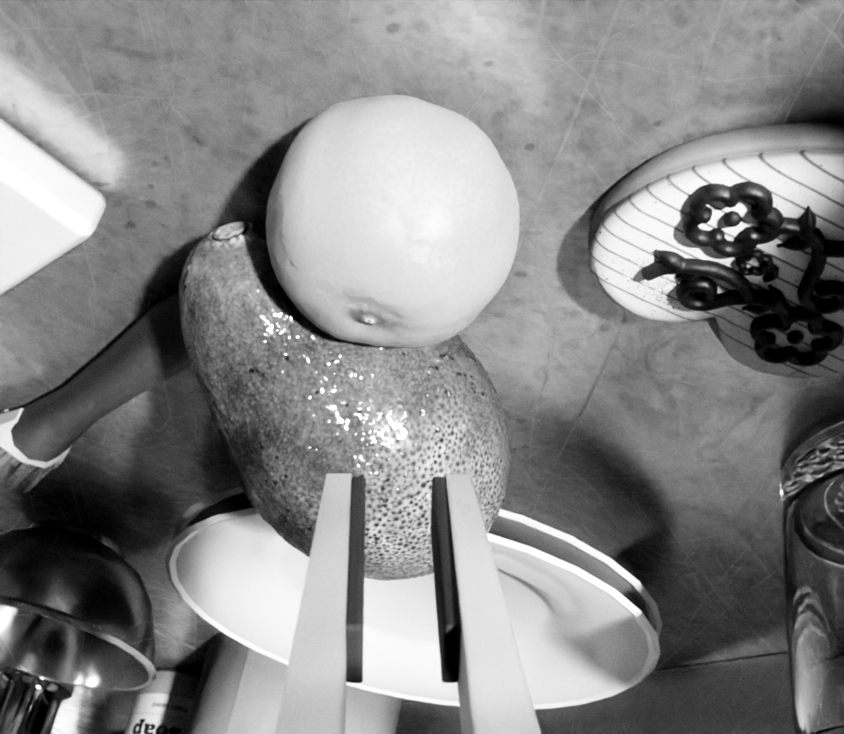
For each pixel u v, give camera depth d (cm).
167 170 29.2
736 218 25.0
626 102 24.5
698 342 31.2
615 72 23.8
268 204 25.1
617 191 26.3
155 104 27.2
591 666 46.8
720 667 50.6
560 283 30.2
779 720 47.1
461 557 13.6
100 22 25.3
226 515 39.8
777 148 23.8
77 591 47.5
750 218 25.1
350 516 14.5
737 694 49.2
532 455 38.3
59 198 29.1
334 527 14.1
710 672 50.9
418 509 27.5
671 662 52.3
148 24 25.1
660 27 22.7
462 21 23.5
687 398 33.7
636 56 23.4
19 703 75.3
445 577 13.4
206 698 58.2
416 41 24.1
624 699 53.7
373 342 25.7
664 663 52.6
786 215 24.8
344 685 12.1
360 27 24.1
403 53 24.5
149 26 25.1
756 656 49.8
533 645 48.4
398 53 24.5
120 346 34.7
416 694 54.0
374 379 27.0
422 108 23.9
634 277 27.6
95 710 82.9
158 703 66.6
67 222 29.4
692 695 51.0
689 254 26.5
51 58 26.5
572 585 39.8
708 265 26.4
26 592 46.6
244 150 28.1
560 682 49.1
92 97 27.4
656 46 23.1
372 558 28.3
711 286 27.0
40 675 55.0
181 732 65.5
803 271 26.2
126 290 34.4
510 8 23.0
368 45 24.5
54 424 39.0
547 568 38.9
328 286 23.9
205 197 29.9
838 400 32.3
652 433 35.7
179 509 47.8
